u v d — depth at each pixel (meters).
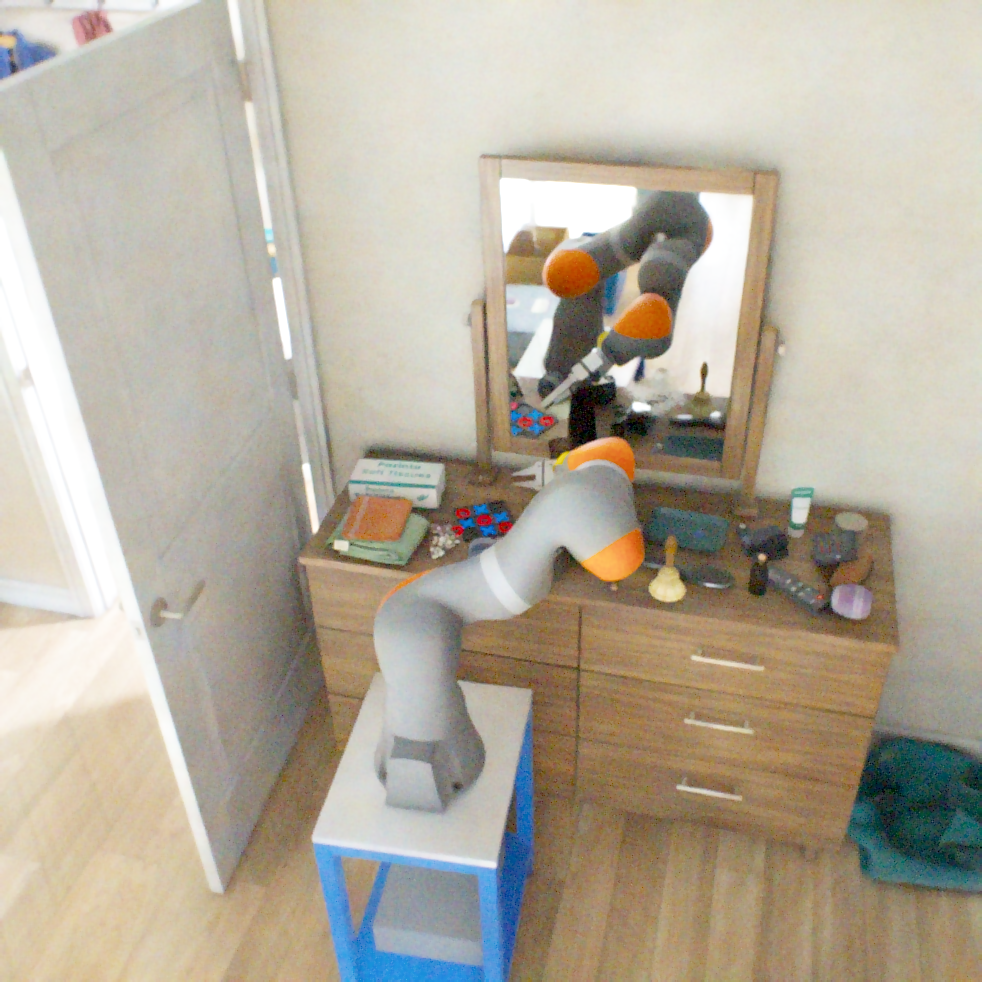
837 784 2.520
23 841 2.898
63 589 3.614
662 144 2.252
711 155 2.239
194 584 2.404
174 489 2.272
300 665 3.143
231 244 2.430
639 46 2.151
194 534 2.380
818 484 2.631
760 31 2.079
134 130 1.990
